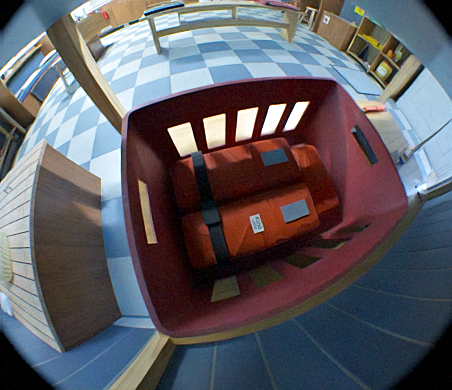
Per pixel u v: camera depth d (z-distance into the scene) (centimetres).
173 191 40.8
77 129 86.1
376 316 15.1
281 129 42.6
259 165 34.0
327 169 41.0
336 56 131.5
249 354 22.5
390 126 54.0
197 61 107.8
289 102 32.2
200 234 29.1
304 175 37.0
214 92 24.9
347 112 27.5
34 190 26.7
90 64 22.0
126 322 42.0
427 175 73.4
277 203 31.0
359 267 32.6
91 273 43.5
